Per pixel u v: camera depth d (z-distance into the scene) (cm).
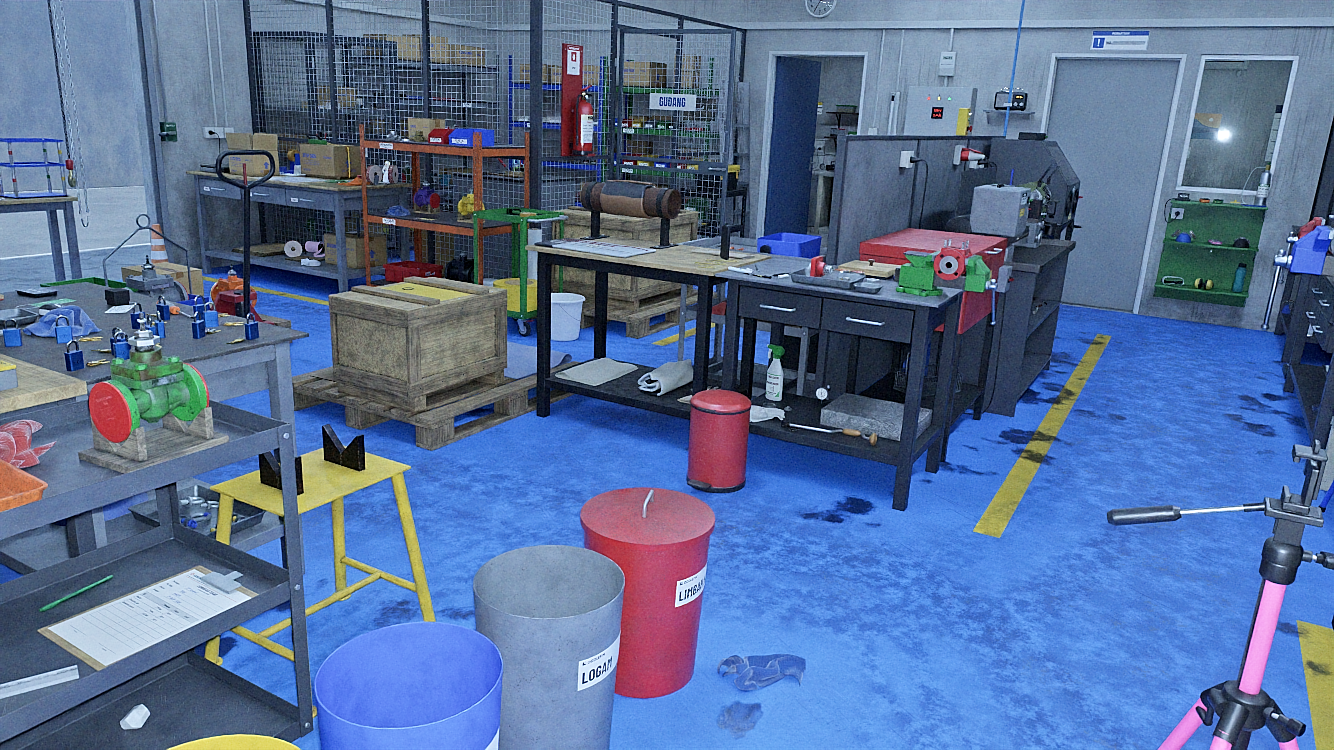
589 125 679.9
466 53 961.3
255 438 178.0
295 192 695.9
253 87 802.9
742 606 288.5
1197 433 476.0
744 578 306.0
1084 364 605.9
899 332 349.5
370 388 422.0
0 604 185.2
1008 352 482.5
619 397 428.7
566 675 196.3
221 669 217.7
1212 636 283.4
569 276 659.0
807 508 363.1
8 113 1272.1
